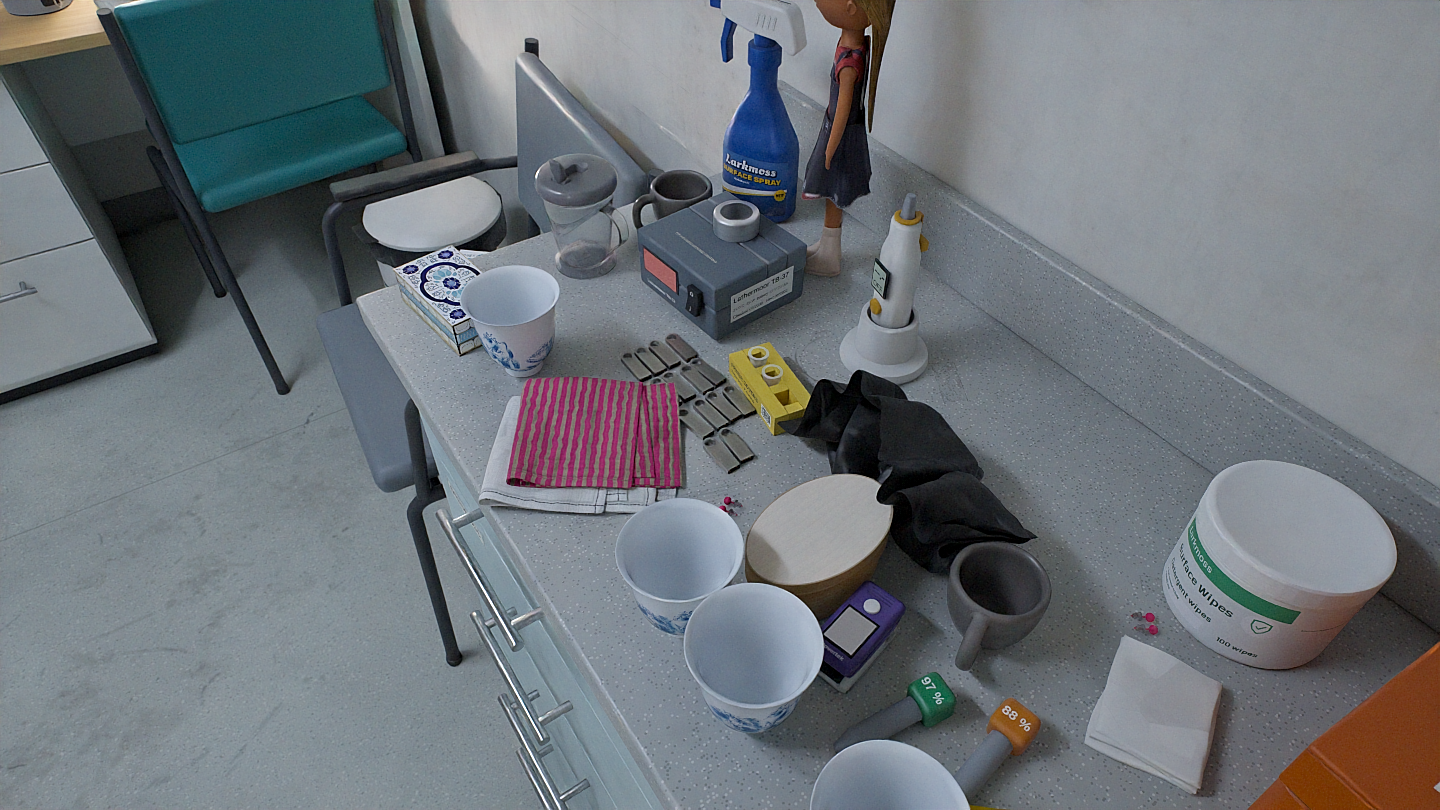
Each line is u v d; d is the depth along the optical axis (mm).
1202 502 609
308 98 1810
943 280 909
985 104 800
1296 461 667
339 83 1828
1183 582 623
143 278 2391
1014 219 824
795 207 993
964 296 892
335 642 1639
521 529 692
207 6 1596
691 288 817
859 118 837
